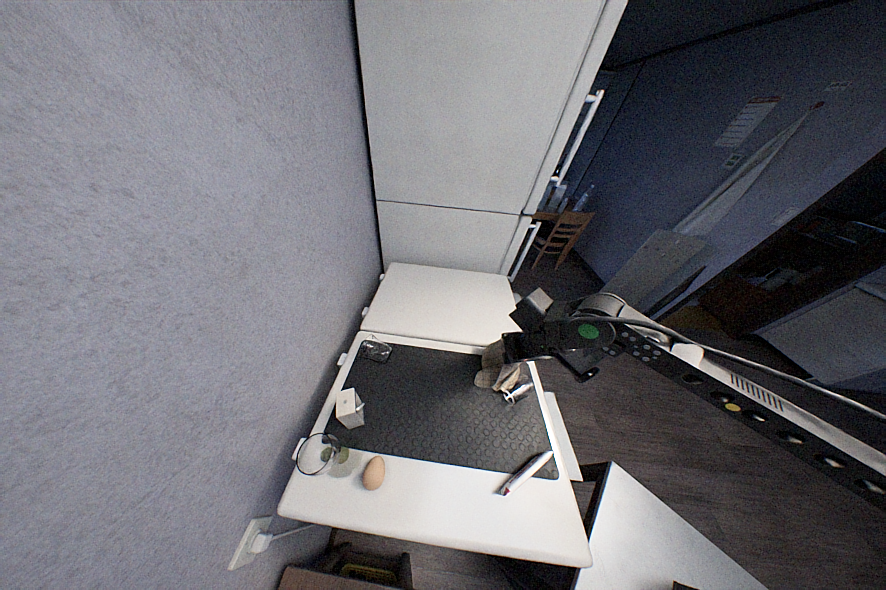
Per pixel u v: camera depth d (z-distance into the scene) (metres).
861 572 0.880
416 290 0.824
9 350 0.142
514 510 0.368
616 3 0.431
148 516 0.238
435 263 1.021
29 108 0.136
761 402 0.187
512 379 0.527
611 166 2.570
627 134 2.371
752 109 1.330
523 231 0.846
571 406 1.430
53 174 0.151
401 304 0.757
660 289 1.113
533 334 0.367
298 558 0.612
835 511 1.051
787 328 1.778
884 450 1.296
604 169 2.685
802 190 1.108
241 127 0.293
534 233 0.879
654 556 0.446
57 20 0.139
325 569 0.590
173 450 0.259
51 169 0.149
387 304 0.753
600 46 0.479
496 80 0.545
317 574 0.496
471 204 0.794
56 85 0.145
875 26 0.881
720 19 1.354
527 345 0.385
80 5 0.147
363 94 0.653
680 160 1.771
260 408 0.401
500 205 0.783
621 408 1.438
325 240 0.556
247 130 0.303
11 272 0.139
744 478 1.158
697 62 1.690
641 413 1.419
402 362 0.575
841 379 1.481
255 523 0.407
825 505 1.071
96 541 0.195
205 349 0.286
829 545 0.951
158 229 0.220
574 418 1.370
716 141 1.521
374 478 0.360
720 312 2.196
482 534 0.343
